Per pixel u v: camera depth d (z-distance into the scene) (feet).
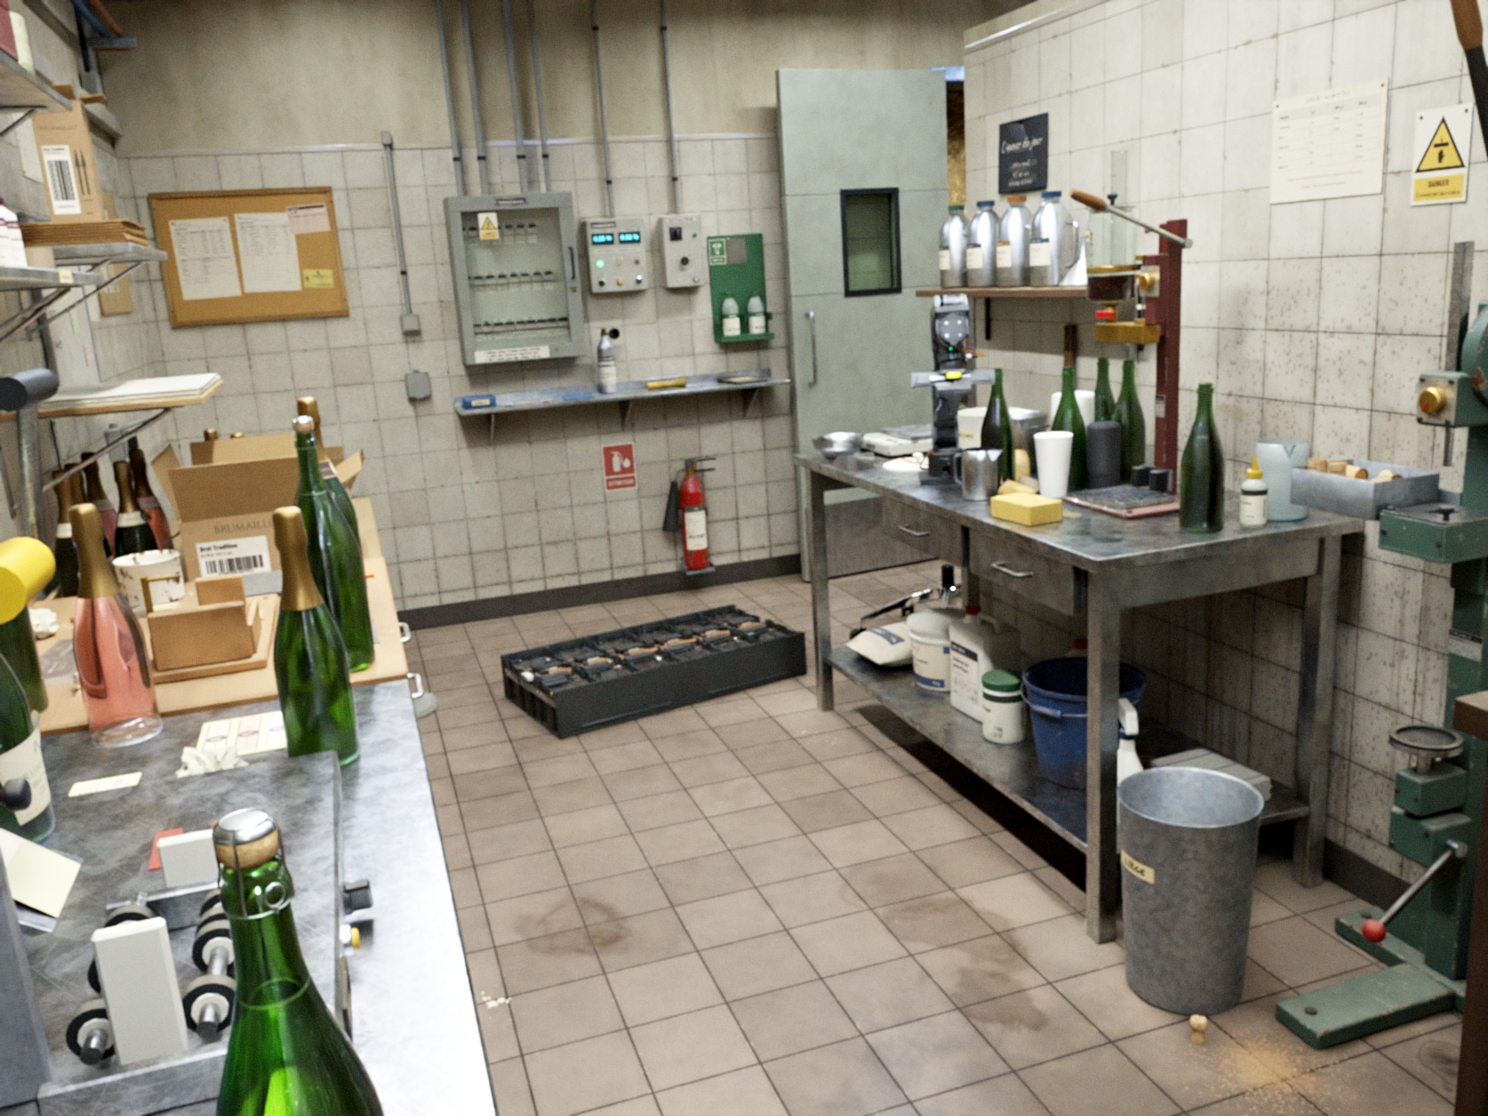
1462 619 6.989
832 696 12.942
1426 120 7.272
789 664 14.030
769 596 17.624
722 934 8.734
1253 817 7.157
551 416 17.045
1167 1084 6.878
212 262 15.219
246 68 14.930
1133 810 7.324
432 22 15.499
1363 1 7.594
